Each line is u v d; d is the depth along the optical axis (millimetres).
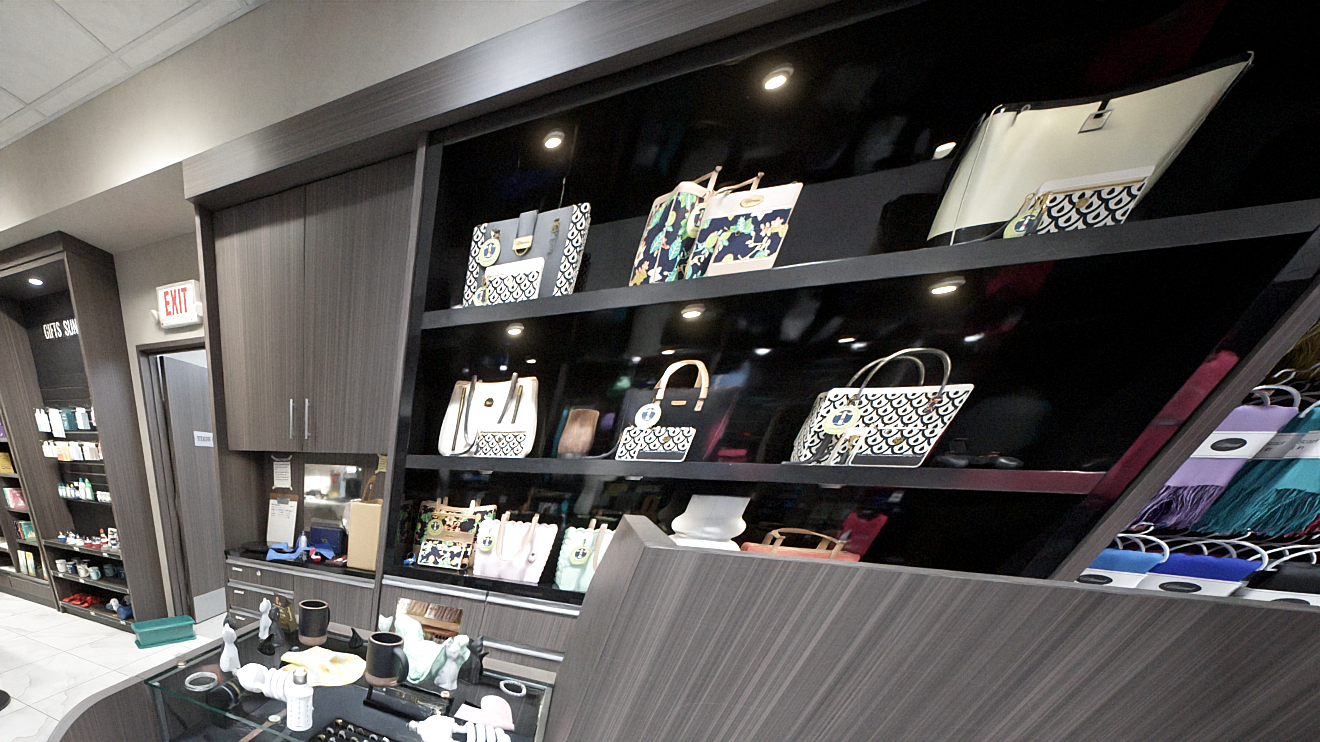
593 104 1249
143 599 3576
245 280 1997
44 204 2224
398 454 1904
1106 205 962
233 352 2170
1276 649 258
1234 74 901
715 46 1103
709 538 1563
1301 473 974
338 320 1868
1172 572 1131
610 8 1120
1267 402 1012
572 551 1704
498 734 698
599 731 479
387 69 1380
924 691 339
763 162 1362
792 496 1625
